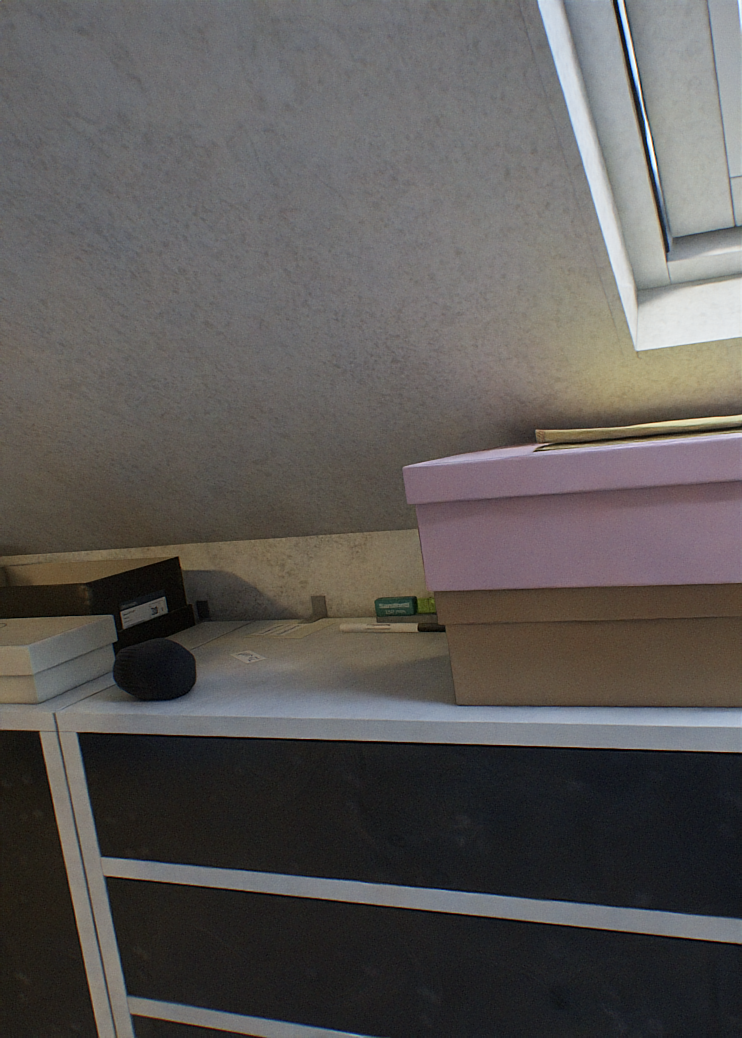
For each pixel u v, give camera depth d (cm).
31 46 63.2
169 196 73.6
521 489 70.9
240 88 63.9
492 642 76.7
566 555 70.8
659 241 80.5
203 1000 90.6
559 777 72.6
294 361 90.3
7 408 105.6
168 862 89.6
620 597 71.9
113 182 73.1
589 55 66.3
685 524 66.7
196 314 86.1
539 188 67.8
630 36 67.1
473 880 77.0
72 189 74.4
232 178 71.0
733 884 68.7
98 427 106.5
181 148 69.2
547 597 73.9
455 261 75.5
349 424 98.7
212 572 130.5
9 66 64.9
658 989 72.4
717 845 68.7
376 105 63.5
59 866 95.2
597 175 70.2
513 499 71.9
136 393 99.1
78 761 91.6
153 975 92.6
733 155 74.7
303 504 116.0
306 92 63.4
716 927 69.8
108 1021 96.1
